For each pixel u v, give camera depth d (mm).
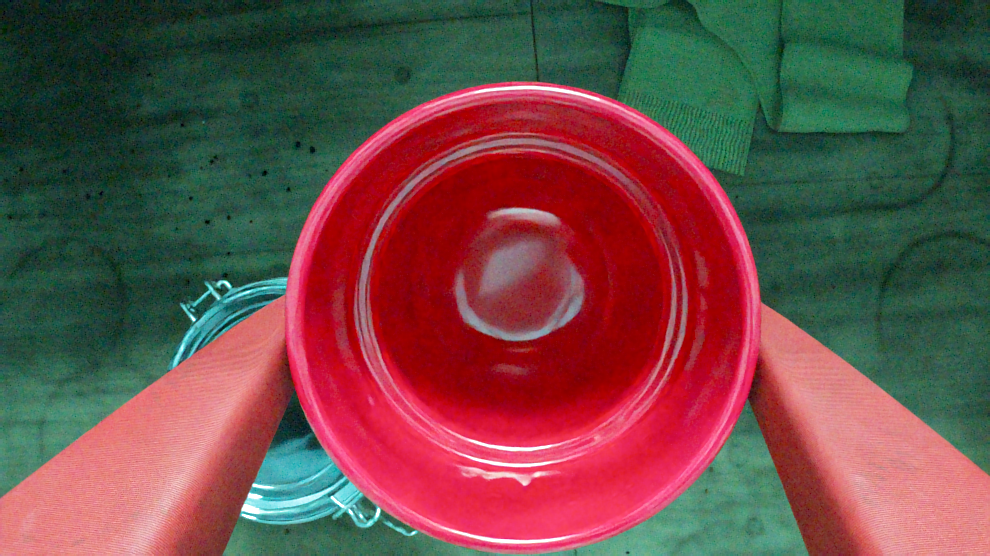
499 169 185
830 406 111
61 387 420
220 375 120
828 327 412
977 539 83
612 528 130
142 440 103
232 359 125
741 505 395
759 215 426
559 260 211
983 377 403
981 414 399
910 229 422
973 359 406
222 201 439
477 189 199
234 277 429
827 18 444
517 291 212
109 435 104
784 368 122
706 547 392
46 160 448
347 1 462
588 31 452
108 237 437
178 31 462
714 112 436
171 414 109
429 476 149
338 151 442
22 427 416
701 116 436
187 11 465
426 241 202
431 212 192
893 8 447
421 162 162
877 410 110
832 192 428
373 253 165
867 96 431
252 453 116
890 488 93
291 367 129
